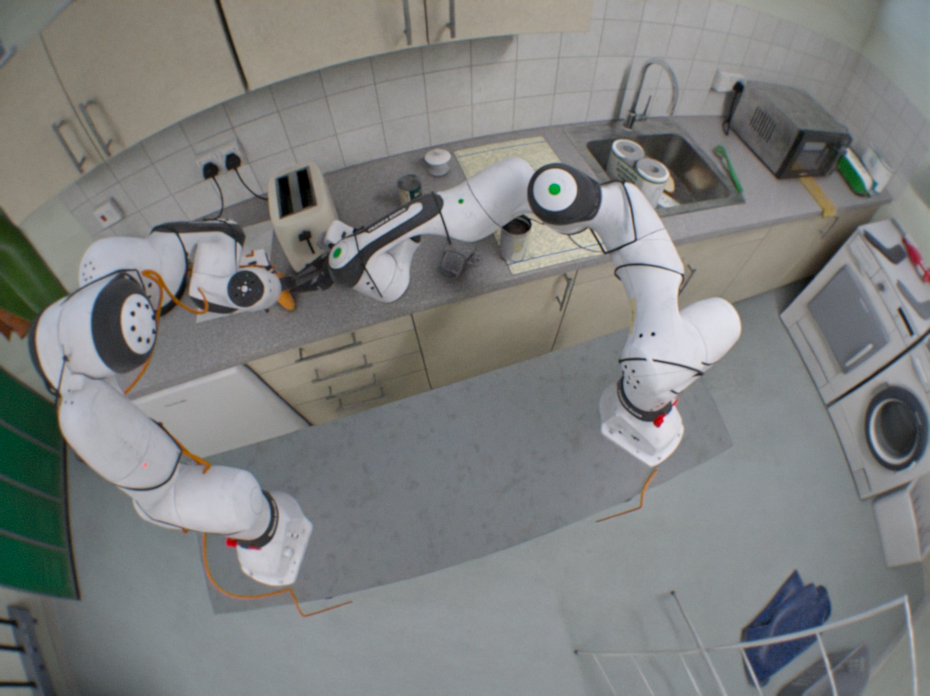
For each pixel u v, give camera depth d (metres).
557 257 1.154
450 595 1.553
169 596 1.470
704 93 1.430
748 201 1.290
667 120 1.494
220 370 1.057
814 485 1.666
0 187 0.513
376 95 1.153
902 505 1.297
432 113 1.275
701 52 1.233
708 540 1.605
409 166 1.342
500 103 1.310
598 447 0.953
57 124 0.524
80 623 1.279
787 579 1.460
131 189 1.053
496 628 1.486
